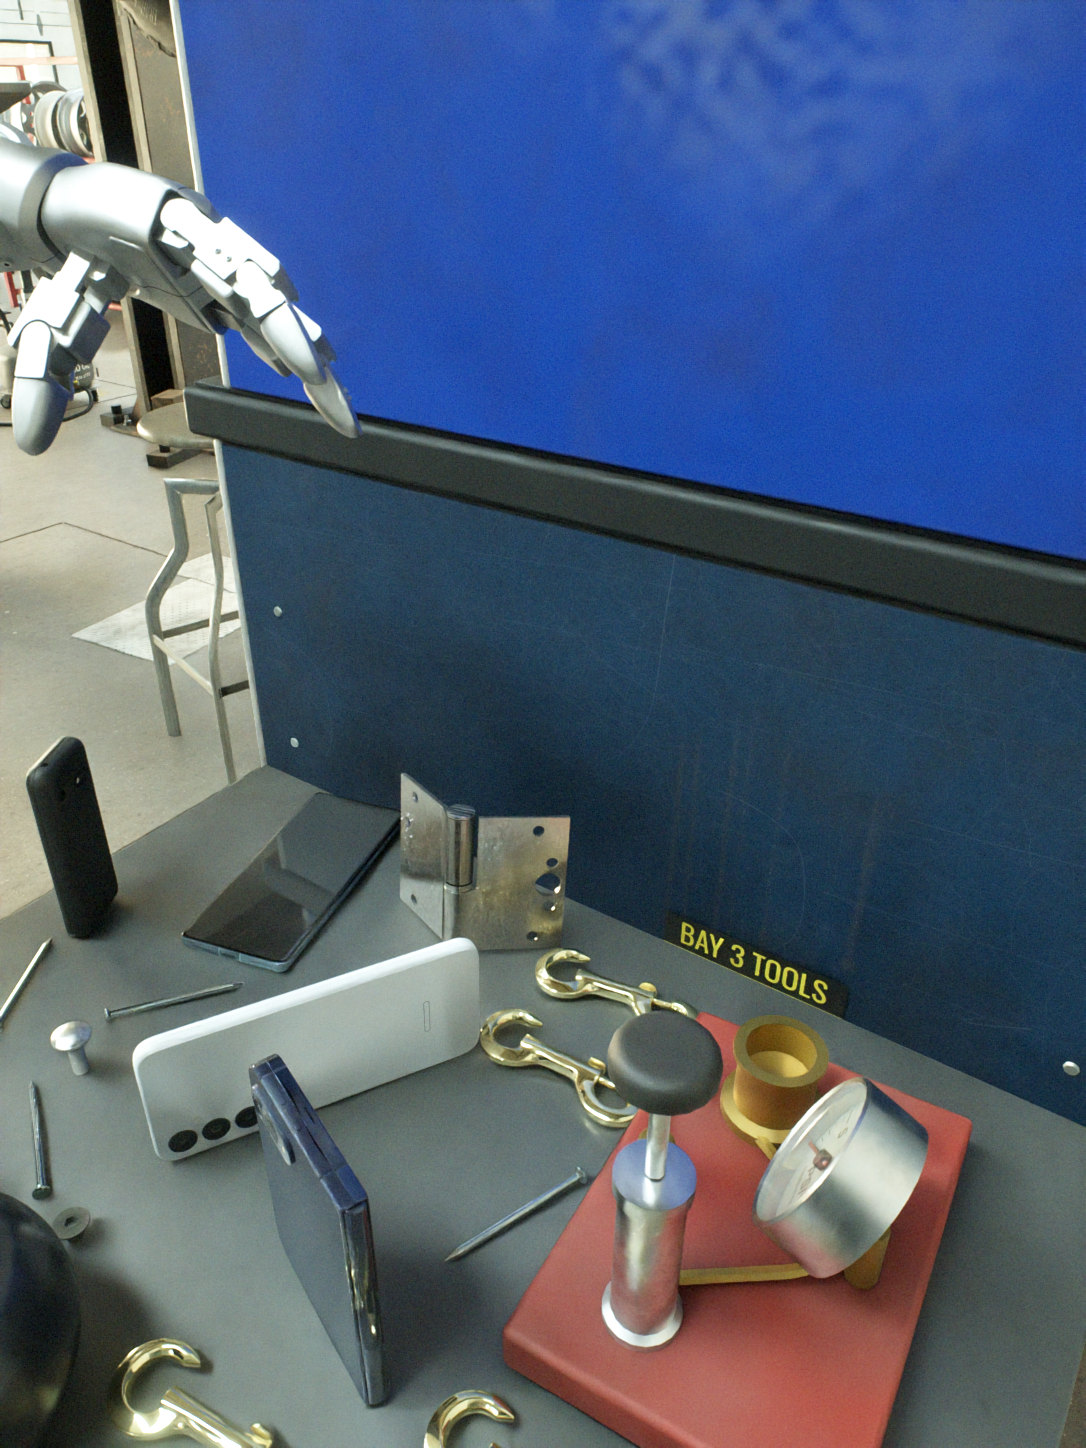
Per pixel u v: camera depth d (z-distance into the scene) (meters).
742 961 0.721
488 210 0.598
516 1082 0.561
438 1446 0.400
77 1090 0.555
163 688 2.489
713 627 0.627
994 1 0.429
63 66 10.181
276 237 0.693
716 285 0.542
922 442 0.516
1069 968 0.587
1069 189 0.441
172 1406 0.411
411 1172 0.514
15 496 4.055
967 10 0.436
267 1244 0.481
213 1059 0.495
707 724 0.658
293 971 0.631
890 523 0.546
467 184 0.598
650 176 0.538
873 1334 0.418
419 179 0.615
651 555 0.631
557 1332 0.418
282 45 0.630
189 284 0.503
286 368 0.532
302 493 0.780
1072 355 0.465
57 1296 0.399
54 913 0.674
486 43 0.558
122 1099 0.550
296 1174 0.403
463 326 0.639
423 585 0.748
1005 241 0.462
